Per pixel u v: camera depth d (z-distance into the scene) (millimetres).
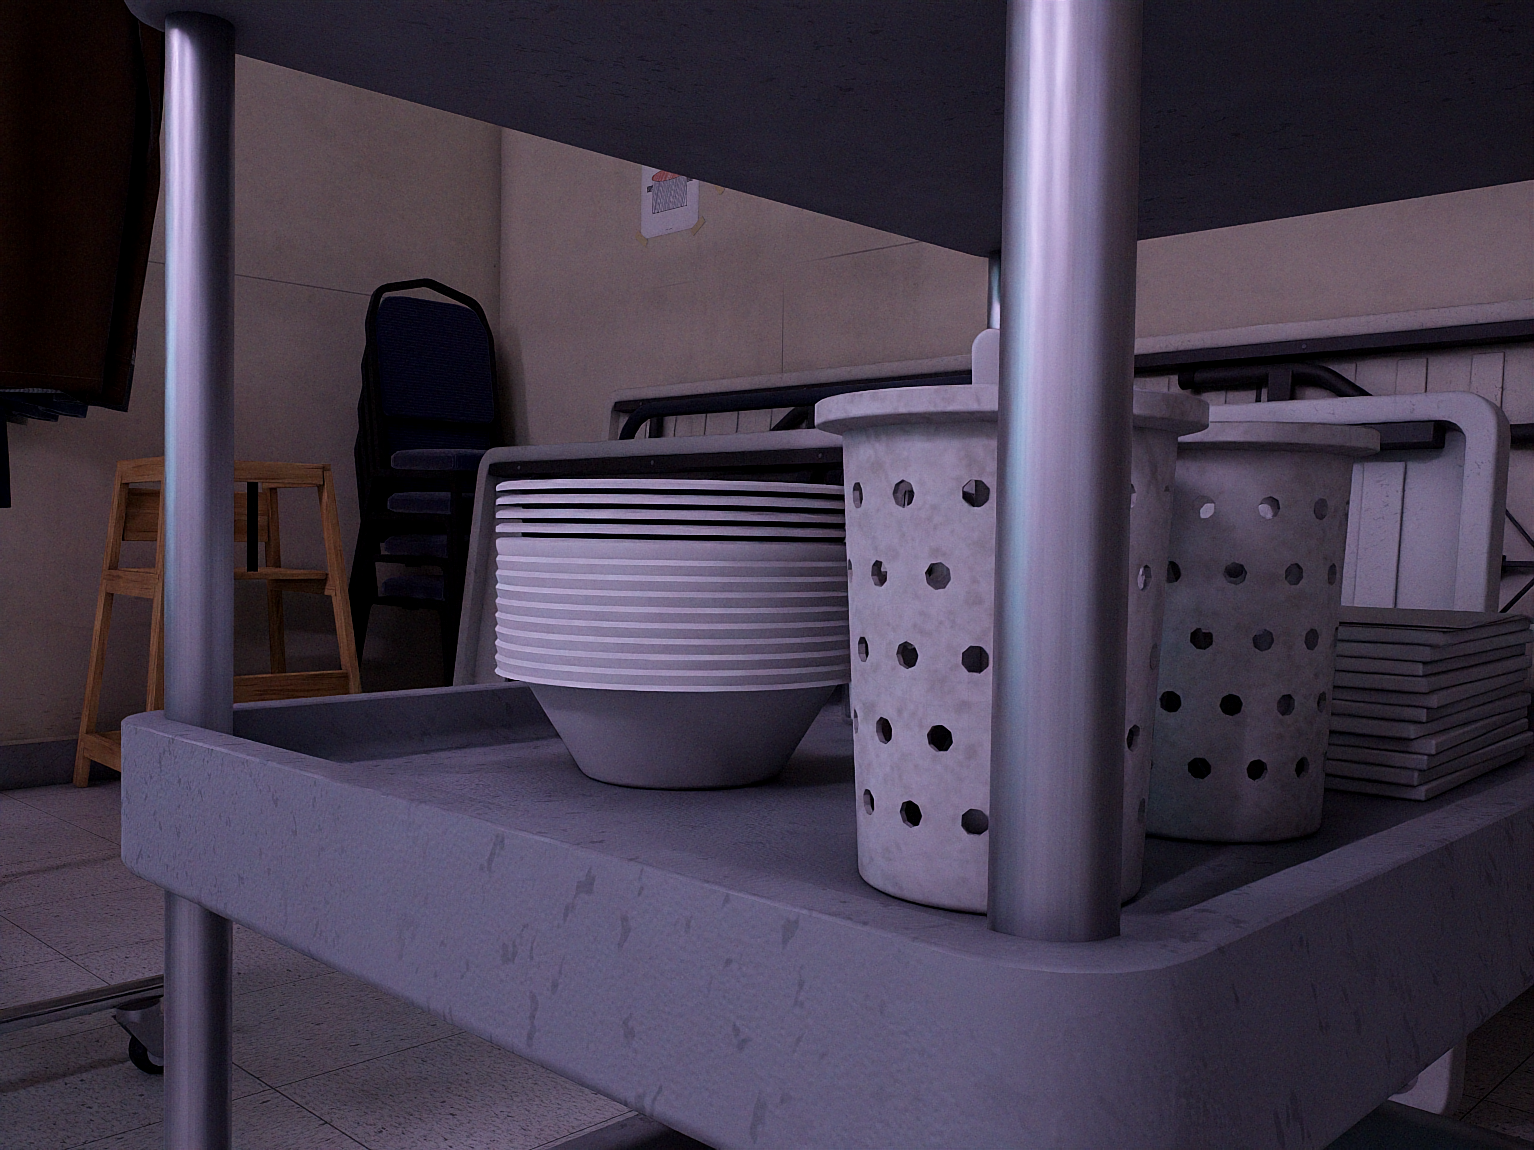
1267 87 571
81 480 3112
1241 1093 258
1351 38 515
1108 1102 234
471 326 3677
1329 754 543
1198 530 435
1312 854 430
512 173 3863
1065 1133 234
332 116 3523
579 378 3662
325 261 3523
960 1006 241
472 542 2629
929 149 670
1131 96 246
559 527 492
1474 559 1380
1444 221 2136
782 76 567
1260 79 562
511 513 514
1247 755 438
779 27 513
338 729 582
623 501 482
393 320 3504
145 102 1532
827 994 263
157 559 2788
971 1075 240
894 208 791
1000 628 254
